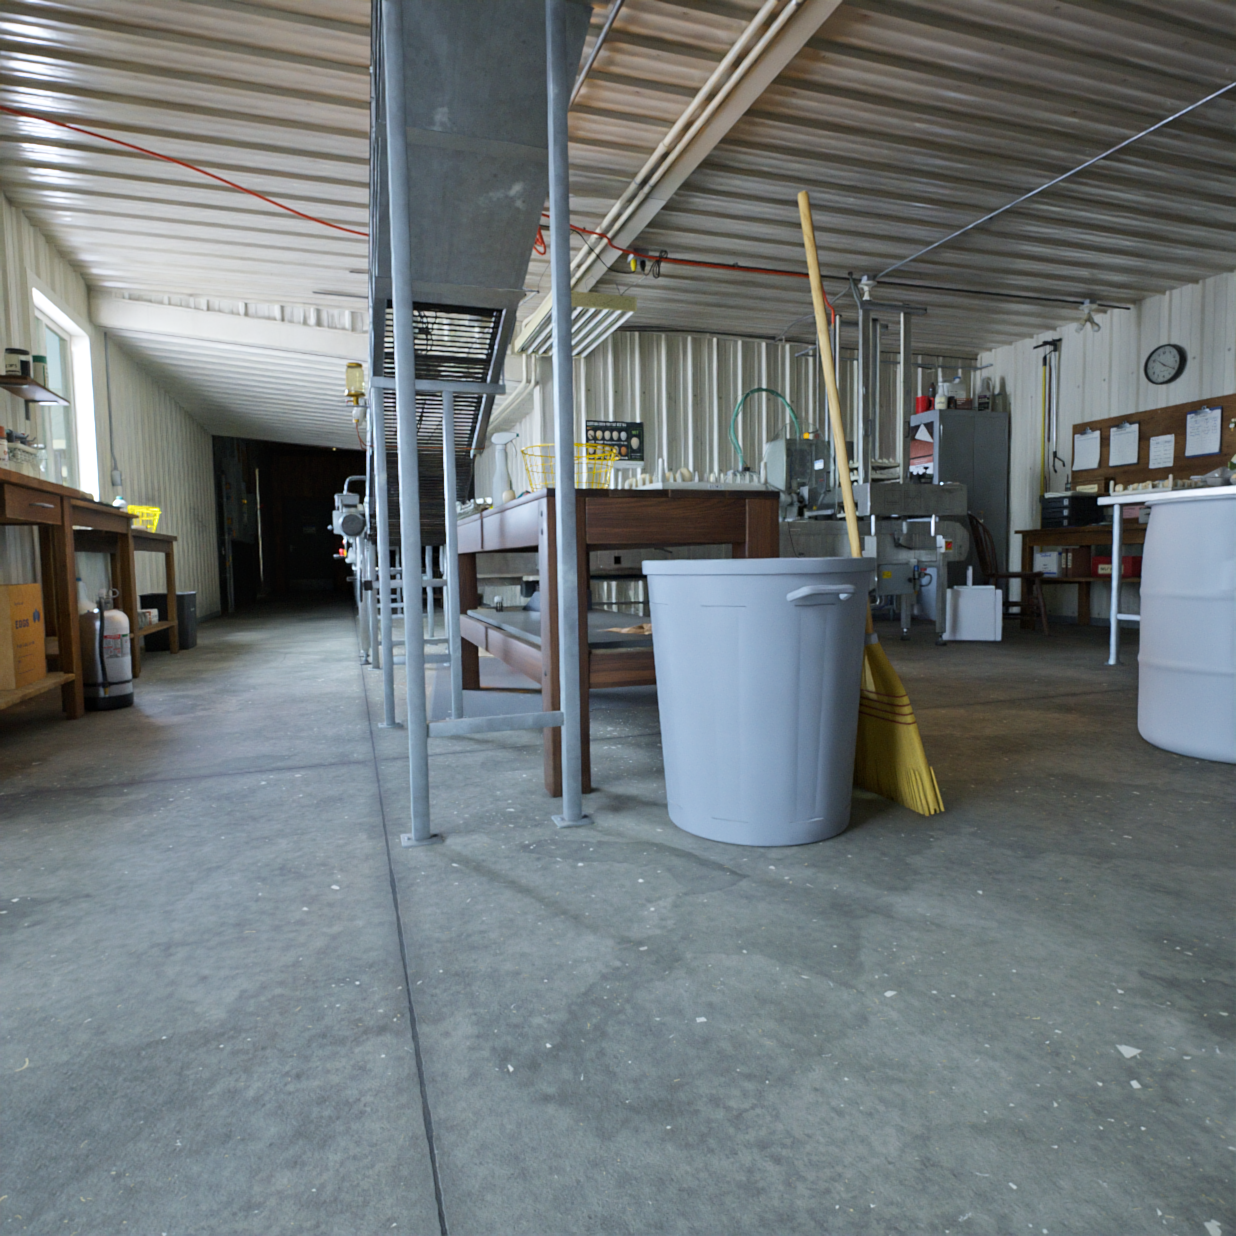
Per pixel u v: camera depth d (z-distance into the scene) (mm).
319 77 2939
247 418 8272
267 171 3626
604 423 6168
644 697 3286
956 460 6774
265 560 16016
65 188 3758
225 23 2641
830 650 1546
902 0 2622
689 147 3416
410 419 1576
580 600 1920
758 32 2732
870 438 5081
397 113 1535
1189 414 5458
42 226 4132
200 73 2905
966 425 6786
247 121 3192
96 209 3989
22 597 2747
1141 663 2341
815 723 1557
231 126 3256
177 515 7458
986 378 6966
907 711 1761
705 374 6444
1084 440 6237
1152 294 5671
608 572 4960
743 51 2831
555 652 1907
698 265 4776
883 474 5158
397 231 1548
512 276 2415
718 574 1514
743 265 4968
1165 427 5634
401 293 1557
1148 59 2957
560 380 1671
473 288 2431
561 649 1725
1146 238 4617
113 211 4015
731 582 1513
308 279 4968
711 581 1531
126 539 4101
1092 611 6283
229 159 3519
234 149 3438
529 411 7169
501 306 2528
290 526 17380
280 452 16898
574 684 1721
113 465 5442
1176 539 2185
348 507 4269
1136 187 3967
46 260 4321
